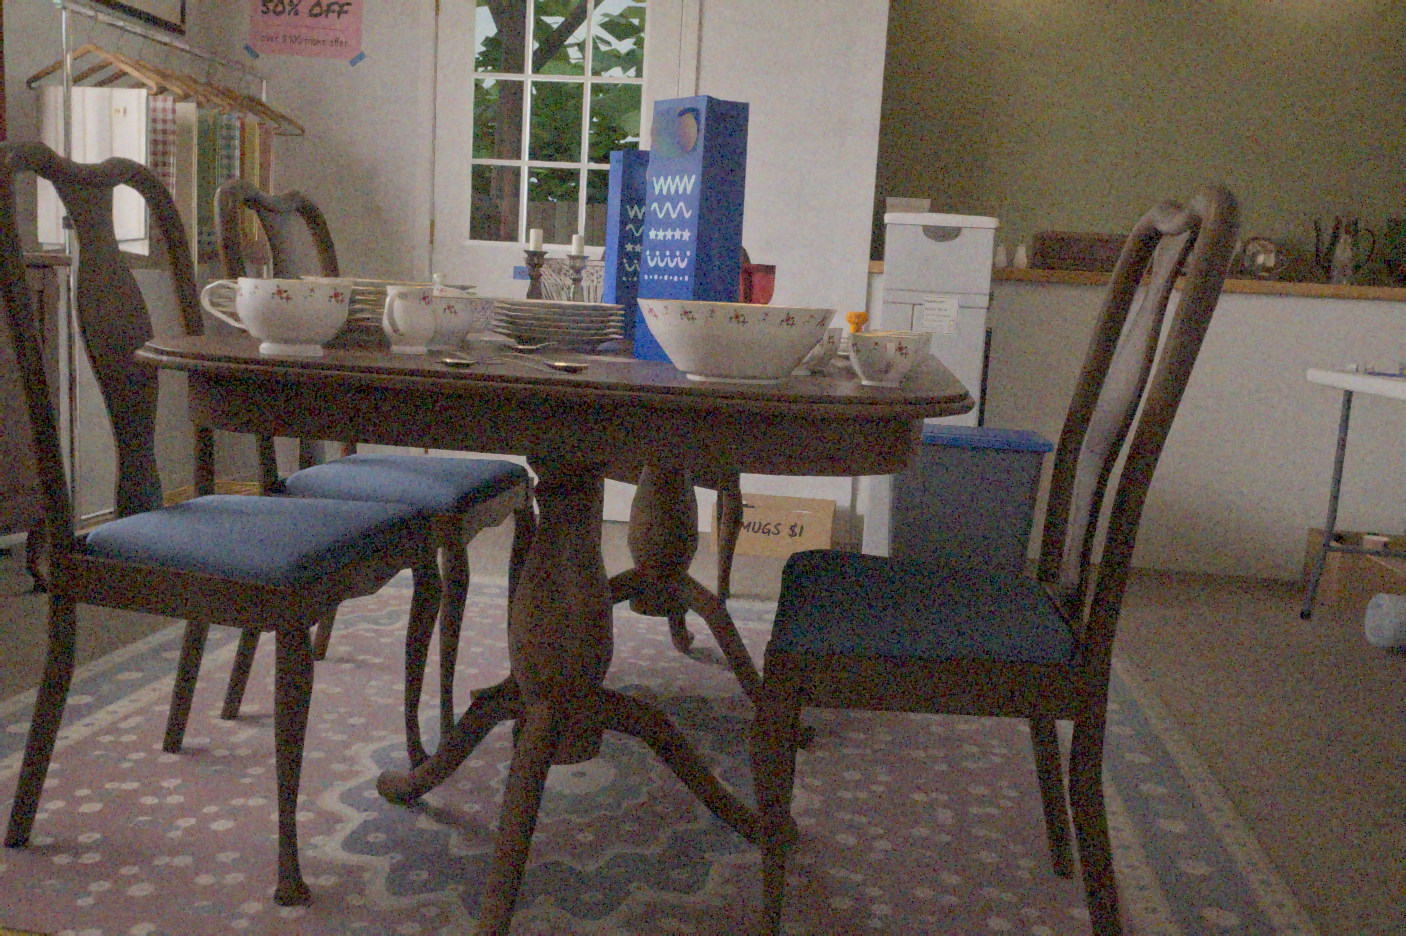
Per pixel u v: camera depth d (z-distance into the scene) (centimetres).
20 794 173.6
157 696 238.9
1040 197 448.6
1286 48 429.6
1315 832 207.8
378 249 442.5
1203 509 413.0
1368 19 424.5
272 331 139.3
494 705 176.7
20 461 292.9
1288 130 433.0
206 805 192.2
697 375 138.5
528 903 167.5
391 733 226.6
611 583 245.1
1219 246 133.4
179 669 208.7
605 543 407.6
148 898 163.2
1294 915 177.0
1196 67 434.8
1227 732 255.7
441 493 215.9
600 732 171.4
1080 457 416.8
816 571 168.6
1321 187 433.8
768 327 131.3
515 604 167.1
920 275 376.4
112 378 180.2
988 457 343.1
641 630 304.2
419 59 429.4
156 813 188.4
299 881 164.8
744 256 330.4
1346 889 187.4
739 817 183.5
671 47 417.5
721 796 182.1
